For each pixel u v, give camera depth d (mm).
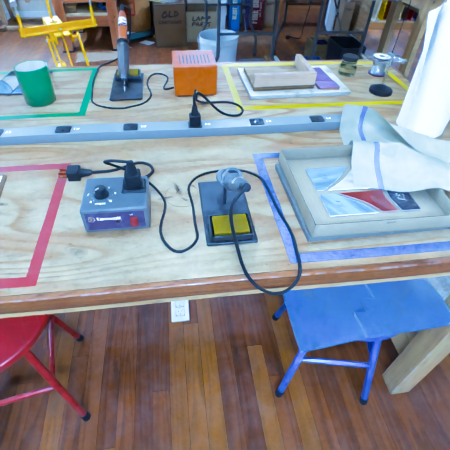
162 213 651
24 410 1120
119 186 618
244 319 1369
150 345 1287
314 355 1273
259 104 975
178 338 1308
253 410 1138
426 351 981
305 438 1081
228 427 1101
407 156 729
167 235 611
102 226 599
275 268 564
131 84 1028
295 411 1138
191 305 1408
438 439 1086
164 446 1059
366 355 1277
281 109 956
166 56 3349
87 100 968
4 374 1200
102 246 590
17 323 836
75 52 3386
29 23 4050
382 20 4083
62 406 1133
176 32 3451
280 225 635
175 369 1227
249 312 1391
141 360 1247
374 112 843
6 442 1057
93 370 1219
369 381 1074
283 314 1389
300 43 3702
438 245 608
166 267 561
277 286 569
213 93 1001
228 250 589
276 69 1093
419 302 895
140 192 607
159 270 556
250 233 603
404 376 1090
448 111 818
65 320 1353
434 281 1306
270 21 4007
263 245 599
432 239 618
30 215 640
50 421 1099
